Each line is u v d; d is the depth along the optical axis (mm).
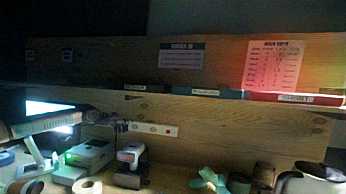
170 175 712
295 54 627
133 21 856
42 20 1009
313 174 470
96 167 690
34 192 529
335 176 460
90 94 895
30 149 638
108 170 722
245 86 686
